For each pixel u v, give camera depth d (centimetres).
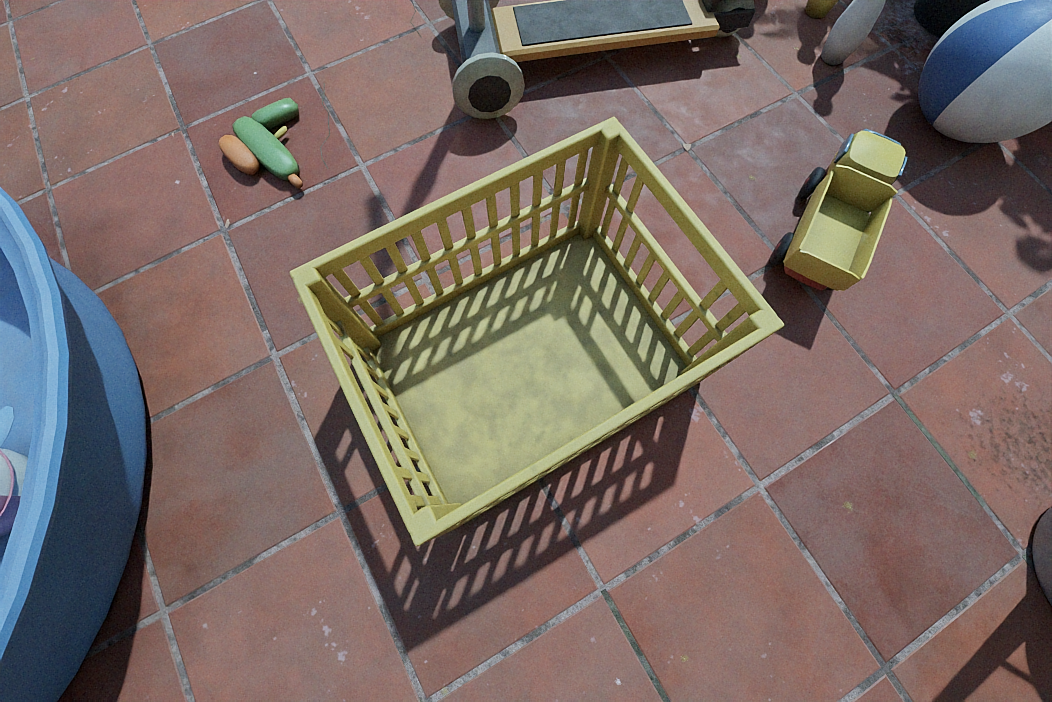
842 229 65.0
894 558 56.8
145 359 66.3
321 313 45.2
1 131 80.6
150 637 54.9
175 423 63.3
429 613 55.6
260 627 55.2
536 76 82.5
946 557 56.7
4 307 68.8
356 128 79.3
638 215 73.0
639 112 79.6
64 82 84.3
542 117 79.5
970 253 70.3
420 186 75.3
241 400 64.2
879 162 61.6
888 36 85.2
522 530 58.5
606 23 76.9
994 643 53.6
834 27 78.2
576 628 54.9
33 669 45.1
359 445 62.1
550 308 67.2
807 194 70.8
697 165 76.0
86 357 53.8
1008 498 58.8
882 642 53.9
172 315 68.5
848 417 62.5
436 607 55.8
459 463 60.4
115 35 87.8
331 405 63.9
